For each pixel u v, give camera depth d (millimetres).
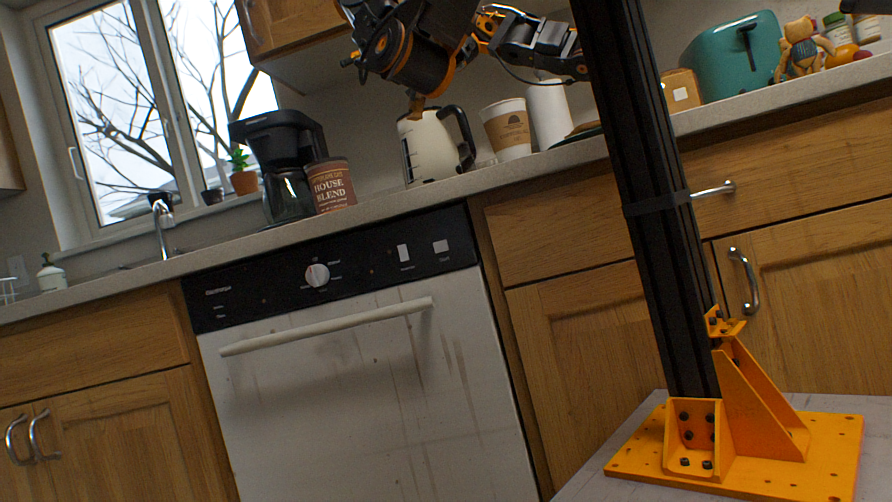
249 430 978
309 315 941
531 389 868
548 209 846
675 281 569
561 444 864
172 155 1750
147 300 995
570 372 861
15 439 1082
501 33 927
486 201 884
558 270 849
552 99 1274
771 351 795
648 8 1362
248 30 1219
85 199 1823
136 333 1004
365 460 937
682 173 591
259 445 976
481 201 885
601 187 829
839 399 638
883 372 770
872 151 755
